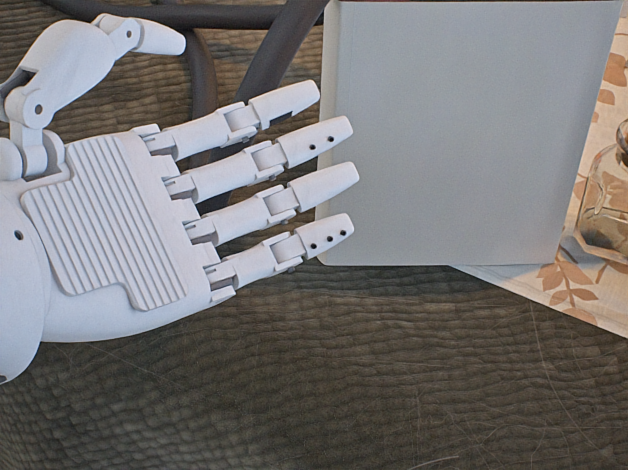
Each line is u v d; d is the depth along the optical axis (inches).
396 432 30.45
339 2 27.06
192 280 20.81
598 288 33.28
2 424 36.34
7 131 36.26
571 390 31.31
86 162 20.09
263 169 22.72
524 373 31.56
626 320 32.68
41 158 19.69
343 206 31.77
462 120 29.68
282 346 31.55
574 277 33.48
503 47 28.08
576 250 34.05
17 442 35.96
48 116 19.56
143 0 39.95
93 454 34.29
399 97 29.08
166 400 32.29
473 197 31.65
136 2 39.88
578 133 30.15
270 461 31.55
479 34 27.78
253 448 31.65
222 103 37.21
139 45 20.87
